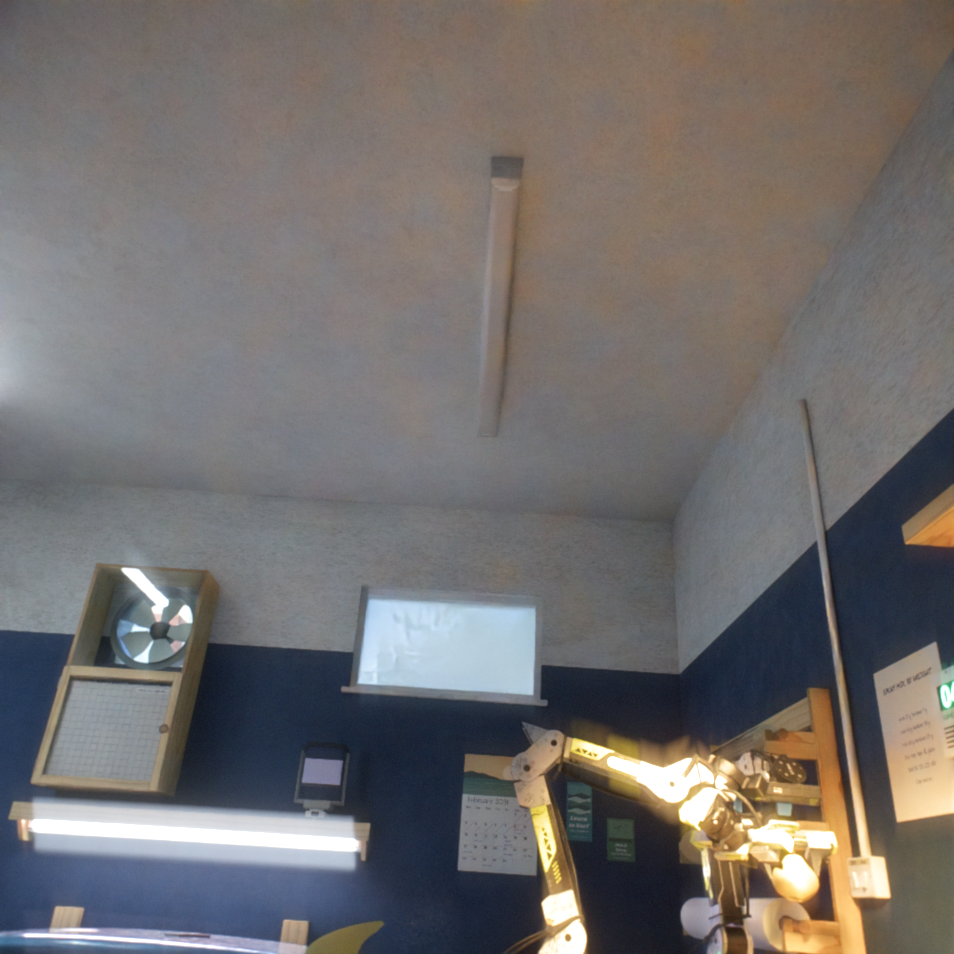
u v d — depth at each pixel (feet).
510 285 7.706
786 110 5.991
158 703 10.388
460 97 6.050
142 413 10.448
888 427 5.999
